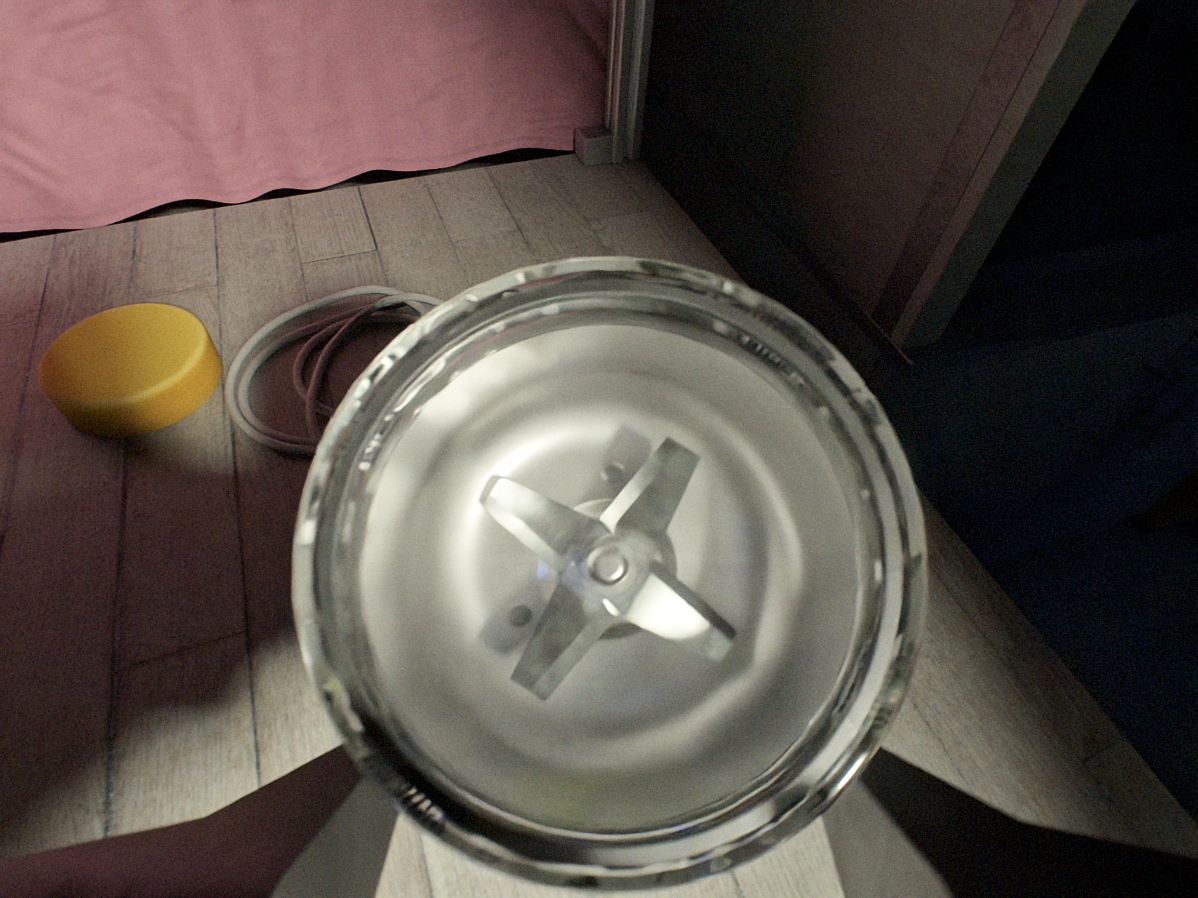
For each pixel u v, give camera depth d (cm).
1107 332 73.1
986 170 48.9
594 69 60.8
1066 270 65.7
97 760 29.5
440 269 53.2
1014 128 46.0
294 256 53.4
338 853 8.8
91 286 50.0
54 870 7.4
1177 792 114.4
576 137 64.2
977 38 47.0
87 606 34.1
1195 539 148.8
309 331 47.3
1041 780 30.9
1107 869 7.3
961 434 80.7
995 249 73.7
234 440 41.3
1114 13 40.9
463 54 57.1
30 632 33.0
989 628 35.7
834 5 59.4
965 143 50.0
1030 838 8.0
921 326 60.3
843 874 10.2
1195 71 111.3
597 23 57.8
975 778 30.8
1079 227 77.7
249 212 57.1
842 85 61.0
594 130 63.6
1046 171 86.0
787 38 66.7
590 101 62.9
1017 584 139.4
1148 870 7.3
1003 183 49.5
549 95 62.4
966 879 7.2
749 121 76.6
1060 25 41.3
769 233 78.2
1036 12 42.5
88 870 7.4
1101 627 133.9
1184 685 126.9
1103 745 32.0
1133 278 71.6
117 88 50.1
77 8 45.7
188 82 50.1
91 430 40.5
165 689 31.6
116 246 53.3
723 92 80.4
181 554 36.2
